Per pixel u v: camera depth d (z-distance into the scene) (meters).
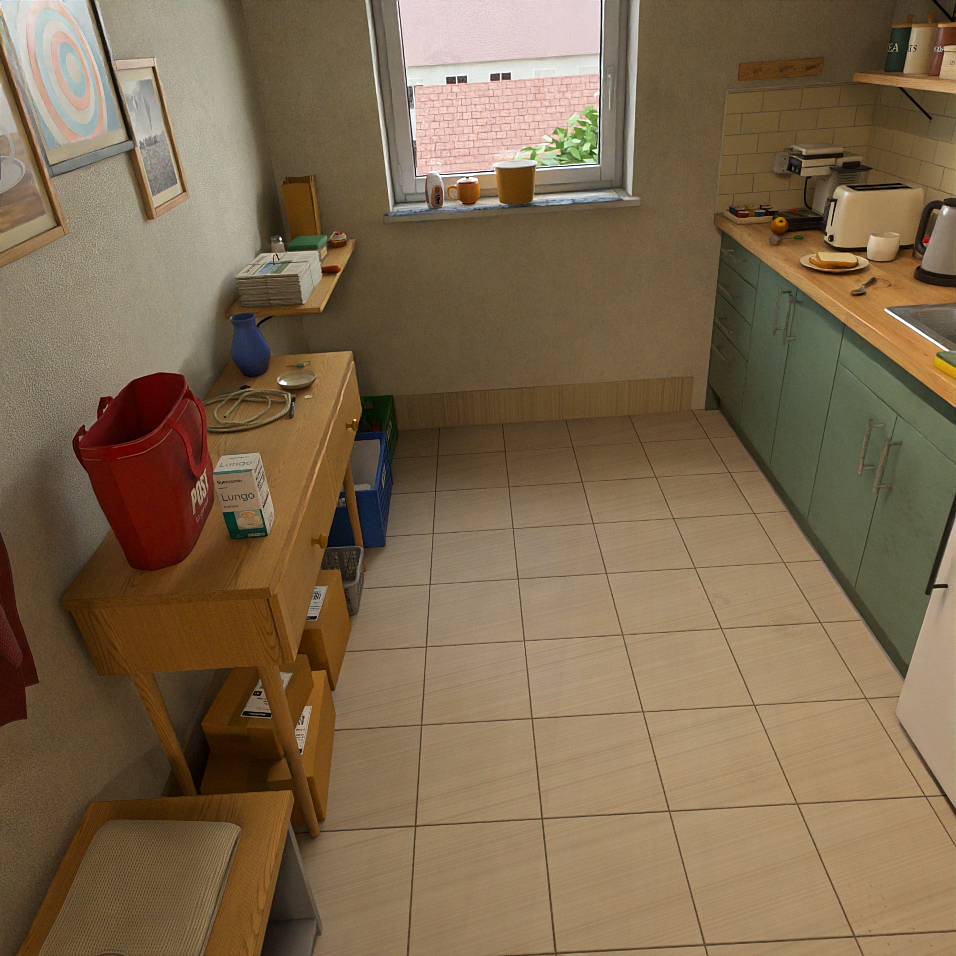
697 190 3.089
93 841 1.262
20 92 1.310
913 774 1.831
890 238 2.360
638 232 3.170
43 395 1.351
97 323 1.557
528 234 3.164
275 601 1.366
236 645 1.416
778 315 2.627
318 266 2.552
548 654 2.257
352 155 2.992
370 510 2.700
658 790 1.836
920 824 1.718
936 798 1.772
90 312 1.532
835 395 2.236
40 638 1.297
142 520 1.333
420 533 2.846
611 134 3.142
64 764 1.343
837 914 1.559
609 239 3.182
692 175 3.058
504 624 2.382
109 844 1.251
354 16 2.752
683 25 2.789
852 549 2.192
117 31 1.732
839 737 1.936
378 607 2.492
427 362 3.447
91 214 1.561
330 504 1.851
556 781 1.876
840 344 2.185
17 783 1.212
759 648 2.224
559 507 2.942
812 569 2.522
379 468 2.787
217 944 1.156
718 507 2.873
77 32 1.534
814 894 1.597
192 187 2.133
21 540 1.262
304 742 1.815
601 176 3.226
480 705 2.102
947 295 2.096
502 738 2.000
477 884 1.661
